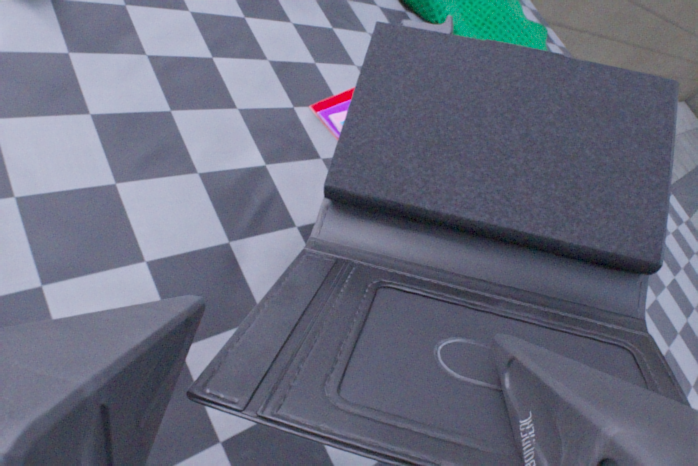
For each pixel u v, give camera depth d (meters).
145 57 0.200
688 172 4.408
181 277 0.161
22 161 0.150
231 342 0.094
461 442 0.080
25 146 0.152
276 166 0.211
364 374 0.093
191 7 0.232
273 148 0.215
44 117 0.161
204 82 0.212
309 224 0.205
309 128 0.235
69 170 0.157
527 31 0.398
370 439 0.077
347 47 0.293
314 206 0.211
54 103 0.166
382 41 0.149
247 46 0.241
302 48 0.266
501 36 0.391
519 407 0.084
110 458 0.057
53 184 0.152
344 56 0.285
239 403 0.080
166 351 0.076
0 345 0.055
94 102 0.175
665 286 0.385
